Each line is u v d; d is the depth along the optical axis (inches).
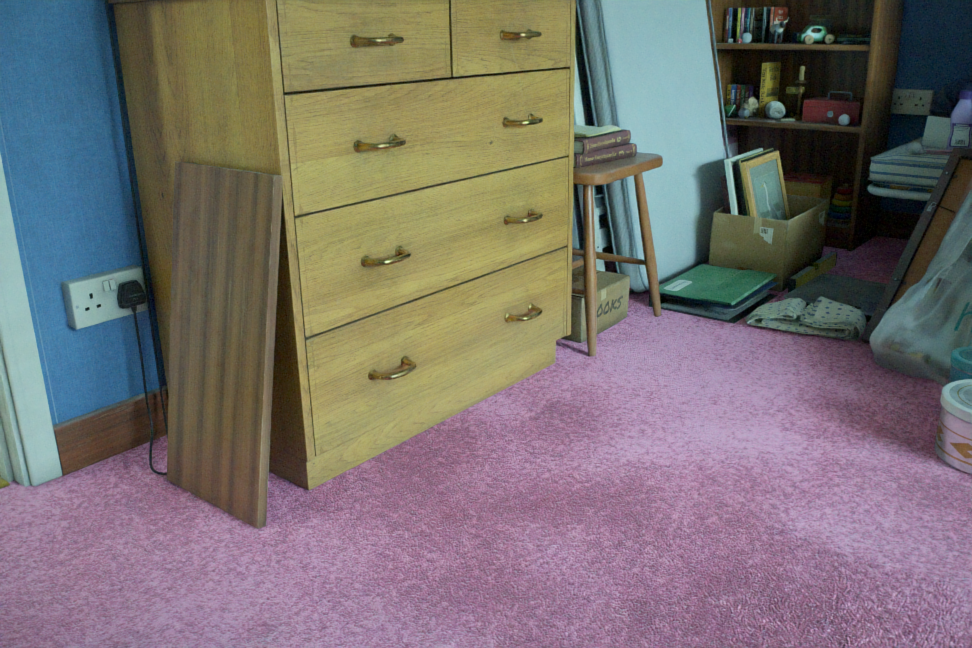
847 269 113.33
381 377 62.43
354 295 60.17
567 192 78.02
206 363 59.01
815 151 132.00
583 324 88.74
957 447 62.69
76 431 64.73
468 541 55.83
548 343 80.42
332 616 48.88
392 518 58.46
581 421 72.13
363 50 56.49
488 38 65.73
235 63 53.35
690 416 72.64
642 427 70.83
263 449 56.26
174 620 48.73
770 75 128.93
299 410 58.77
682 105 108.23
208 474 60.14
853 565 52.46
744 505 59.28
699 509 58.91
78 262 62.95
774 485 61.61
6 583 52.16
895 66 121.44
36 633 47.77
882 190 102.25
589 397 76.73
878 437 68.35
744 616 48.16
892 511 58.08
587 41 97.12
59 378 63.52
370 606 49.67
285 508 59.92
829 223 124.35
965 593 49.52
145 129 61.72
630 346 88.30
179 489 62.70
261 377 55.34
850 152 128.79
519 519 58.11
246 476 57.37
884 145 124.48
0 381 60.58
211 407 59.13
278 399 60.02
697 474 63.32
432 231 65.10
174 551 55.28
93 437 65.90
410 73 60.16
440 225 65.66
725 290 97.47
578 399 76.35
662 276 105.34
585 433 69.93
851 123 119.46
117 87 61.01
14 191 58.48
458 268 68.29
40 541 56.46
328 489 62.25
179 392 61.44
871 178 102.94
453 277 68.03
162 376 70.23
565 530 56.86
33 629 48.08
